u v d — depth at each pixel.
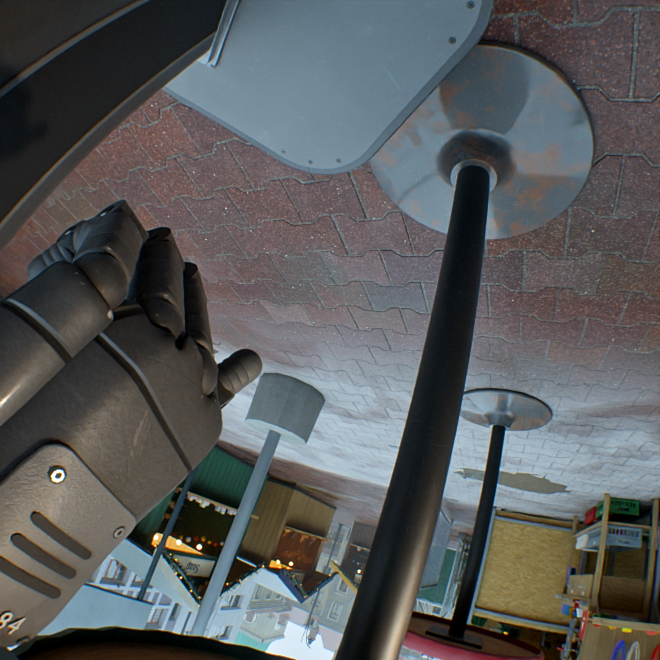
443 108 0.650
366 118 0.500
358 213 0.997
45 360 0.057
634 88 0.493
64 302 0.059
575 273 0.896
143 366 0.070
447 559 10.207
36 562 0.053
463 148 0.671
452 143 0.691
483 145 0.655
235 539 1.941
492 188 0.694
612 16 0.418
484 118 0.634
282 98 0.511
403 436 0.448
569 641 2.718
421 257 1.059
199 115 0.868
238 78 0.500
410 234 0.999
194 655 0.497
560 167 0.660
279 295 1.495
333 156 0.575
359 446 3.180
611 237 0.764
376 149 0.540
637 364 1.092
